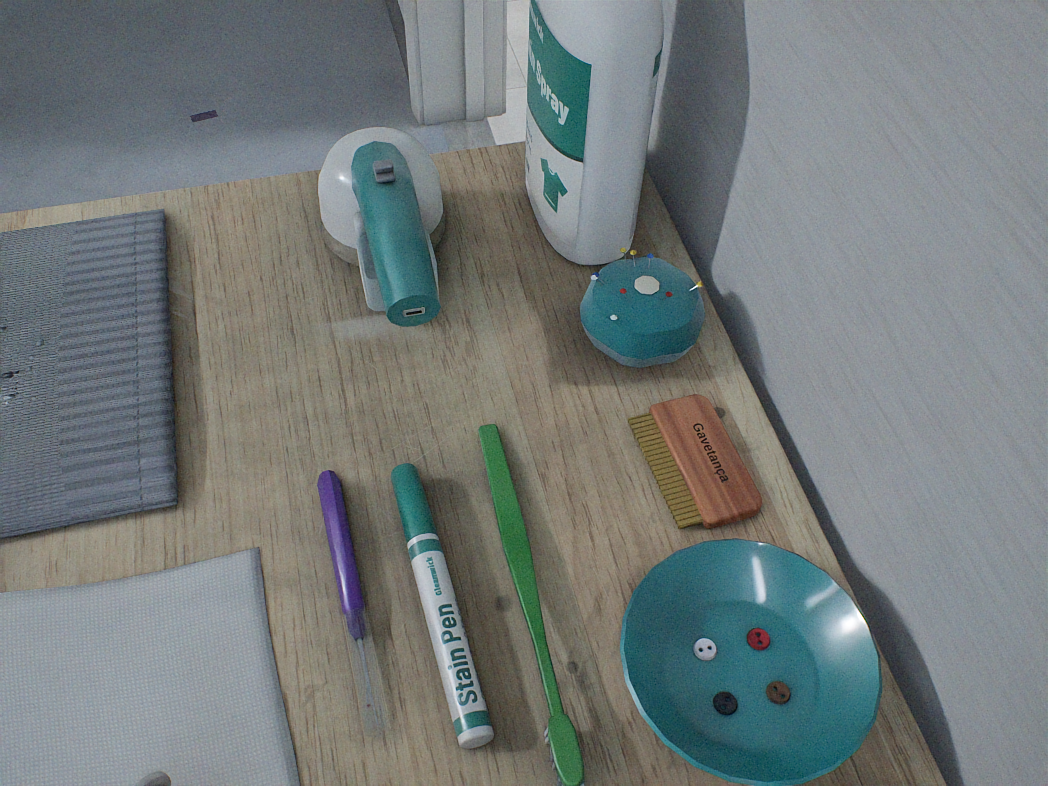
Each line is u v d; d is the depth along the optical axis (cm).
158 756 41.4
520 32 210.4
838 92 42.3
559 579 46.9
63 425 50.3
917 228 38.4
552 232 58.9
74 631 44.6
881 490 44.7
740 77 51.3
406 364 54.5
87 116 189.9
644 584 43.9
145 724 42.2
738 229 55.0
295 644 44.6
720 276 58.8
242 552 47.2
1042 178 31.3
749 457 51.3
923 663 43.8
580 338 56.0
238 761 41.3
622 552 47.8
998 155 33.1
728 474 49.7
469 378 54.0
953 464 38.9
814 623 44.6
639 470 50.7
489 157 65.3
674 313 52.4
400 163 54.2
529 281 58.5
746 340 56.7
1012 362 34.3
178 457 50.5
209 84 196.9
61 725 42.1
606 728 42.6
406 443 51.3
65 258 57.4
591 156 52.7
